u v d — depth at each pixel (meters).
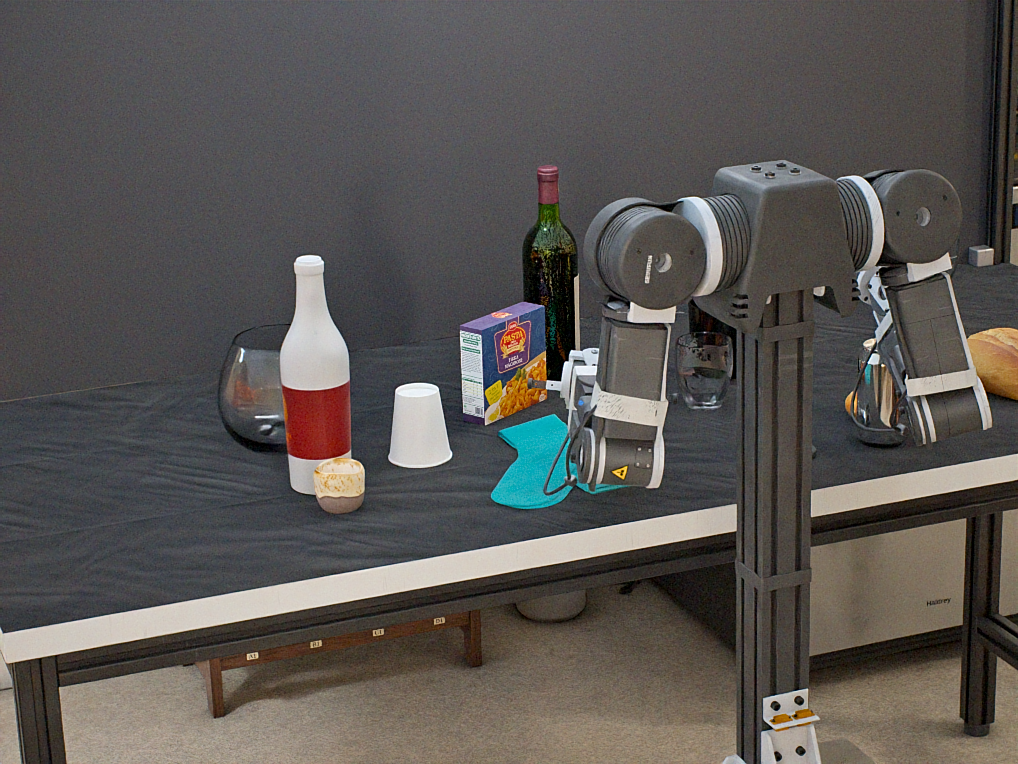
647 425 2.360
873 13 3.401
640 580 4.454
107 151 3.038
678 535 2.631
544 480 2.725
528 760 3.776
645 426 2.360
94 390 3.117
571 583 2.608
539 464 2.775
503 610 4.353
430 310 3.275
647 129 3.319
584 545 2.589
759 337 2.402
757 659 2.526
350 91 3.137
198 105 3.065
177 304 3.134
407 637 4.250
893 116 3.464
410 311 3.264
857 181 2.410
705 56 3.320
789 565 2.495
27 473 2.815
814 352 3.180
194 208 3.104
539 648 4.187
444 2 3.150
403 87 3.164
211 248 3.129
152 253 3.100
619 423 2.355
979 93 3.508
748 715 2.570
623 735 3.850
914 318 2.442
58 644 2.389
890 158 3.483
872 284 2.660
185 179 3.088
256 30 3.064
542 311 2.982
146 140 3.053
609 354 2.350
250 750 3.840
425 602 2.557
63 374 3.103
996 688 3.975
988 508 2.795
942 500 2.766
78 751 3.855
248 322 3.179
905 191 2.405
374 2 3.113
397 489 2.724
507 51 3.205
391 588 2.514
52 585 2.480
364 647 4.214
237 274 3.153
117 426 2.972
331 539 2.581
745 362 2.446
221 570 2.505
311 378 2.660
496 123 3.230
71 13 2.968
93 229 3.061
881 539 3.907
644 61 3.286
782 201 2.332
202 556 2.545
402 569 2.512
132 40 3.007
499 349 2.924
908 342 2.449
